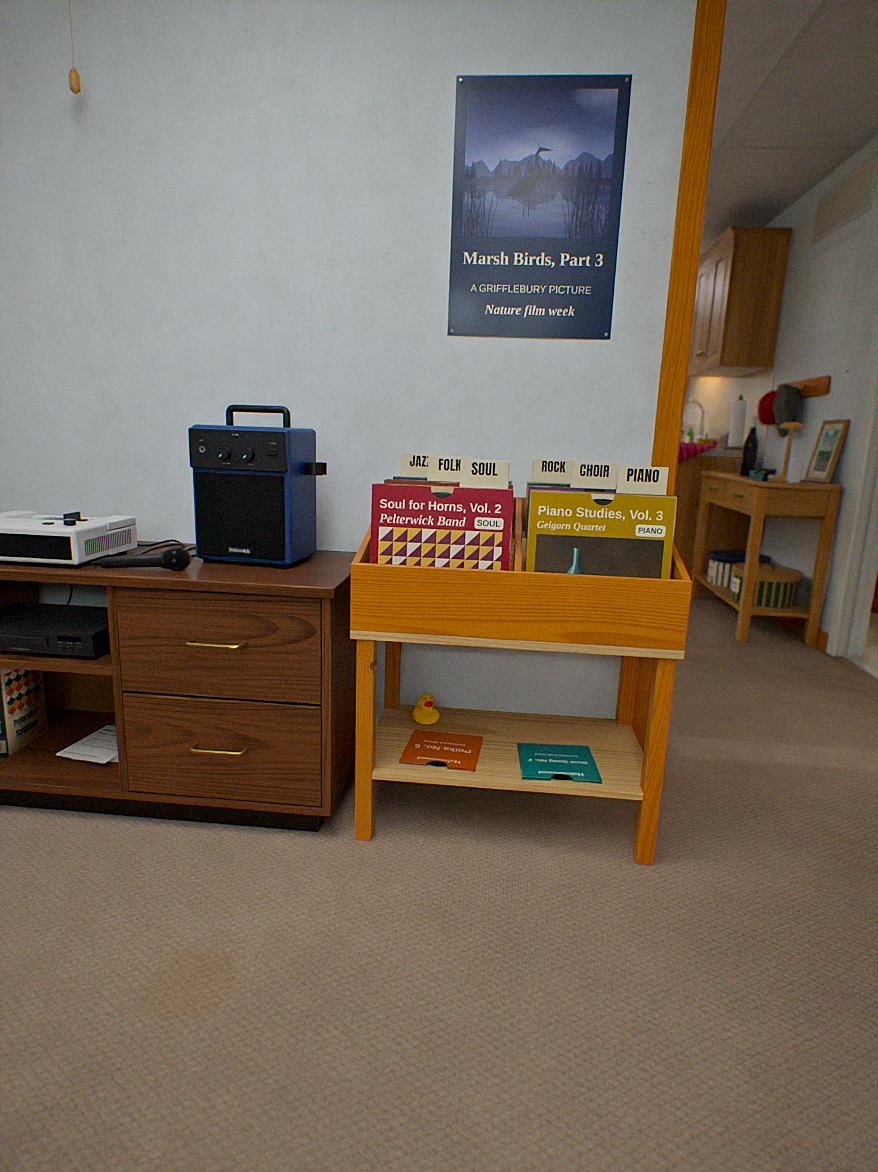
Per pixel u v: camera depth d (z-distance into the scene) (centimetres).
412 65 168.1
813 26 230.6
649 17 161.5
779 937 136.7
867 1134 98.1
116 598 153.9
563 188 170.6
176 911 137.7
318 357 184.8
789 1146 96.0
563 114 167.2
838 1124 99.4
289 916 137.5
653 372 177.9
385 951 129.2
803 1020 117.2
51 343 190.5
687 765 207.7
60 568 156.5
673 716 244.2
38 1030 109.9
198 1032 110.6
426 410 185.1
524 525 181.7
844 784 199.6
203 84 173.3
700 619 378.7
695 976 125.9
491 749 173.6
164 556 156.9
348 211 176.4
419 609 149.4
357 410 186.8
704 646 329.1
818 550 329.6
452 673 200.1
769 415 391.0
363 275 179.4
